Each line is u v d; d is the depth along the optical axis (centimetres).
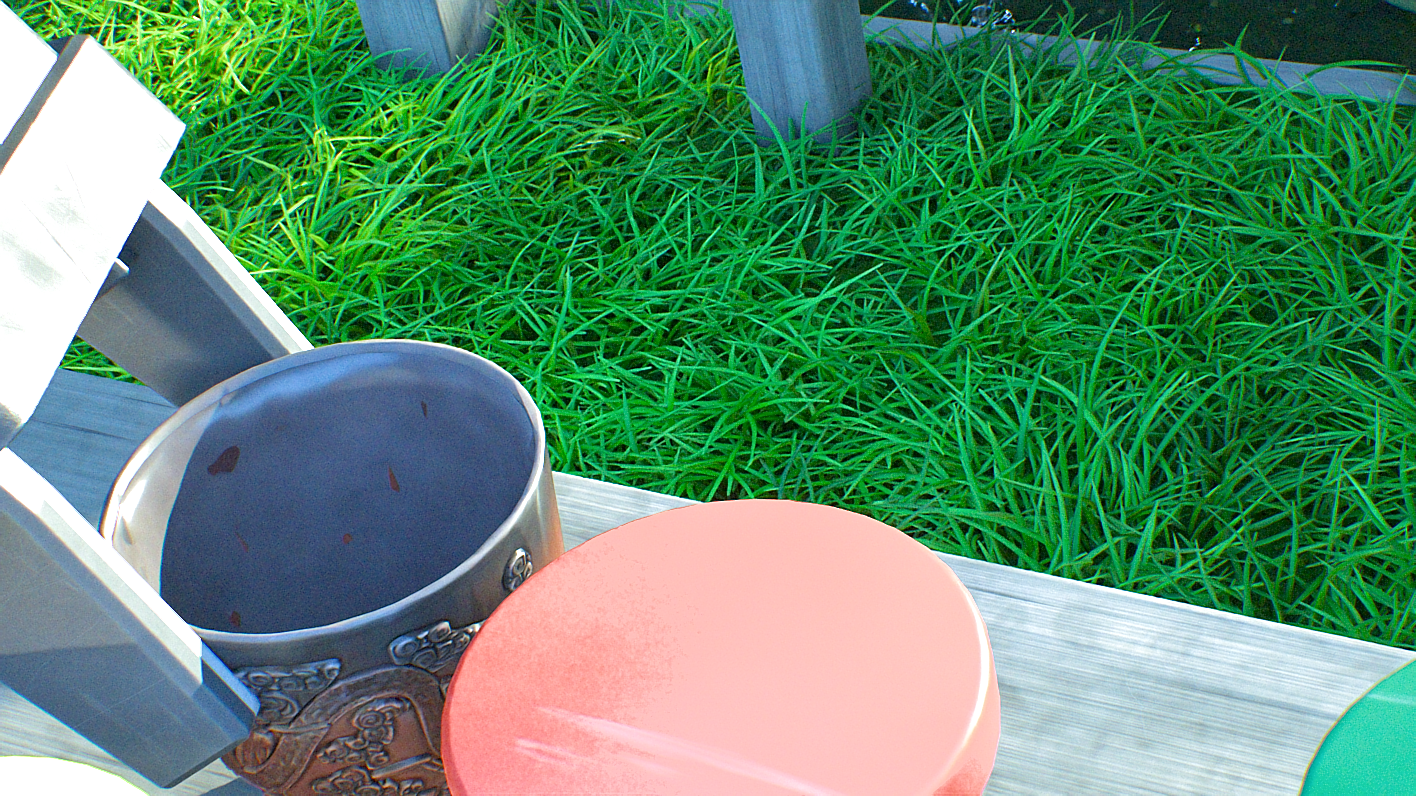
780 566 38.3
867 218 185.0
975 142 192.2
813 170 187.8
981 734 35.5
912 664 36.3
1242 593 150.1
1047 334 169.1
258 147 206.8
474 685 37.5
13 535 38.8
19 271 39.5
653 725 36.2
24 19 228.2
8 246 39.6
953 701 35.7
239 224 195.0
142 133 44.0
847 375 171.7
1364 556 148.0
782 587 37.9
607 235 190.7
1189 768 44.6
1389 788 33.2
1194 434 162.1
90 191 42.0
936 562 37.9
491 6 213.7
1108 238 177.2
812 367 171.1
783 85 193.3
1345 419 163.2
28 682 40.4
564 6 209.1
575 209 189.7
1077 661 46.9
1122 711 45.8
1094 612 47.8
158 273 45.8
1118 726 45.6
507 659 37.8
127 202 42.6
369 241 188.9
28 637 39.9
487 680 37.5
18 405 37.9
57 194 41.3
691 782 35.3
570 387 177.0
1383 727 34.0
